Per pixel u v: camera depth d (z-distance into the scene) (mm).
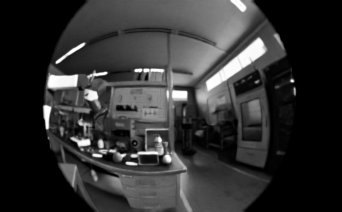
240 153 935
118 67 2575
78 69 1692
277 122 307
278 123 286
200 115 4061
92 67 2034
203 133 2642
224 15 759
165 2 735
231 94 2055
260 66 874
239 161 915
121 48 1746
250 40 910
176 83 4437
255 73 728
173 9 897
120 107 933
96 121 256
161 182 373
